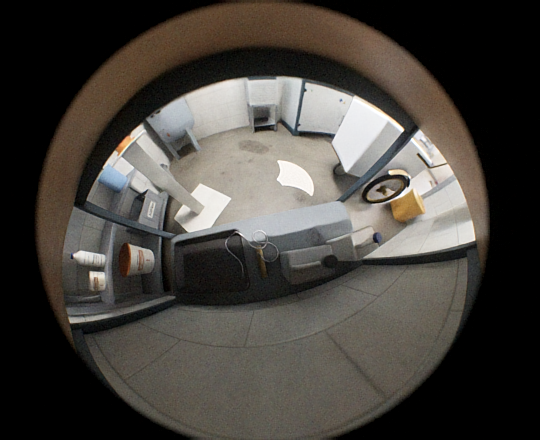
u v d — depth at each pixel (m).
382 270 0.316
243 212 0.862
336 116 0.835
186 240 0.547
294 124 1.070
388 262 0.309
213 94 0.777
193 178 1.052
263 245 0.587
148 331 0.147
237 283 0.521
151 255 0.619
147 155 0.278
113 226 0.287
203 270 0.548
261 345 0.183
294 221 0.622
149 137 0.711
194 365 0.089
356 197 0.865
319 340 0.152
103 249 0.233
